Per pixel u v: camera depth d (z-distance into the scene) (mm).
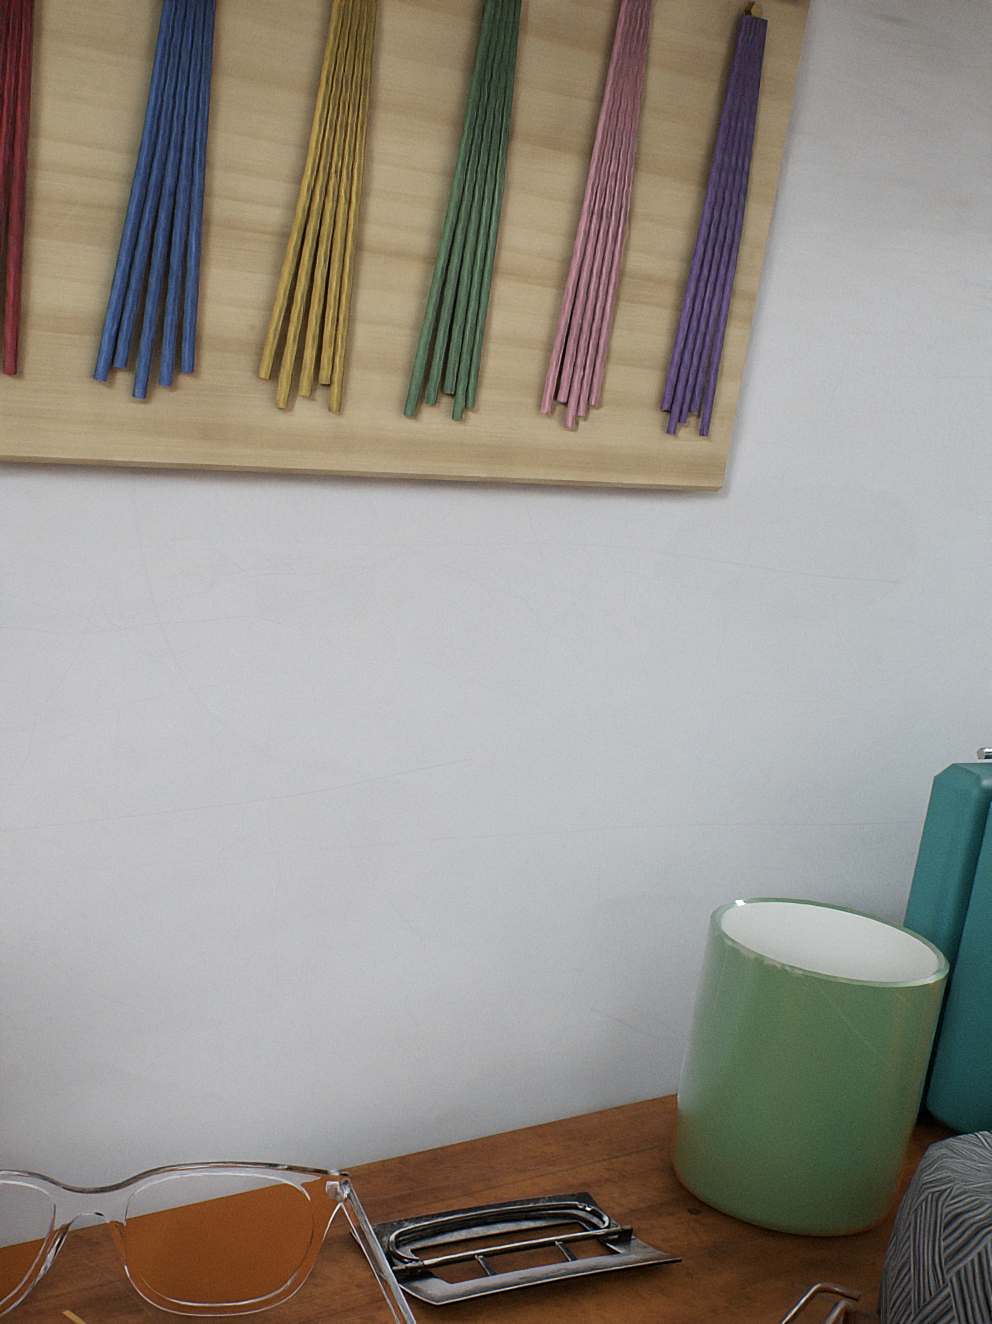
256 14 590
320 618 677
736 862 846
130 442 600
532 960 784
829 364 802
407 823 725
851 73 768
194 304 596
